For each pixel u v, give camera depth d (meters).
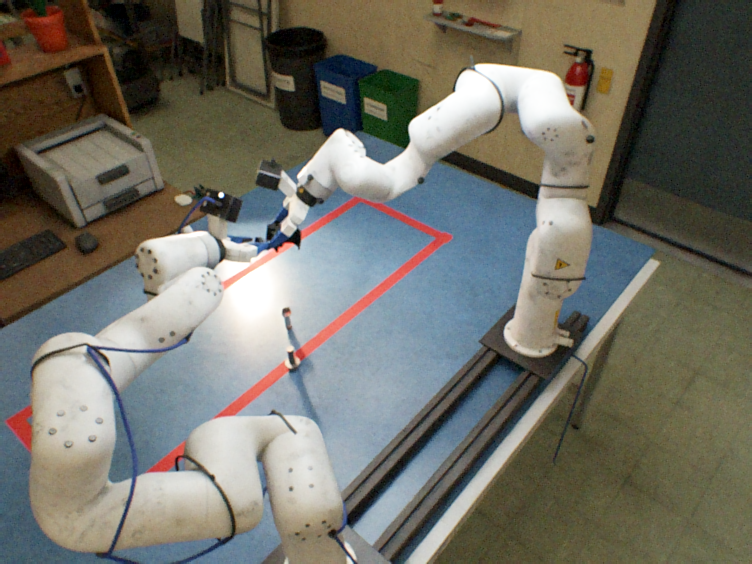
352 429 1.244
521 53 3.029
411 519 1.060
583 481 2.108
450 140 0.997
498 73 1.020
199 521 0.694
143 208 2.165
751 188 2.684
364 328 1.464
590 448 2.208
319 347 1.420
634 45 2.625
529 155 3.326
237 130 4.189
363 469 1.173
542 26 2.875
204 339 1.449
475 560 1.910
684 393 2.386
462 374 1.297
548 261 1.063
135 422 1.270
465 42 3.229
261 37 4.114
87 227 2.084
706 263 2.979
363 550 1.007
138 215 2.132
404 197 1.897
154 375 1.367
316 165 1.131
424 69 3.527
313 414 1.275
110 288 1.599
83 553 1.061
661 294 2.823
